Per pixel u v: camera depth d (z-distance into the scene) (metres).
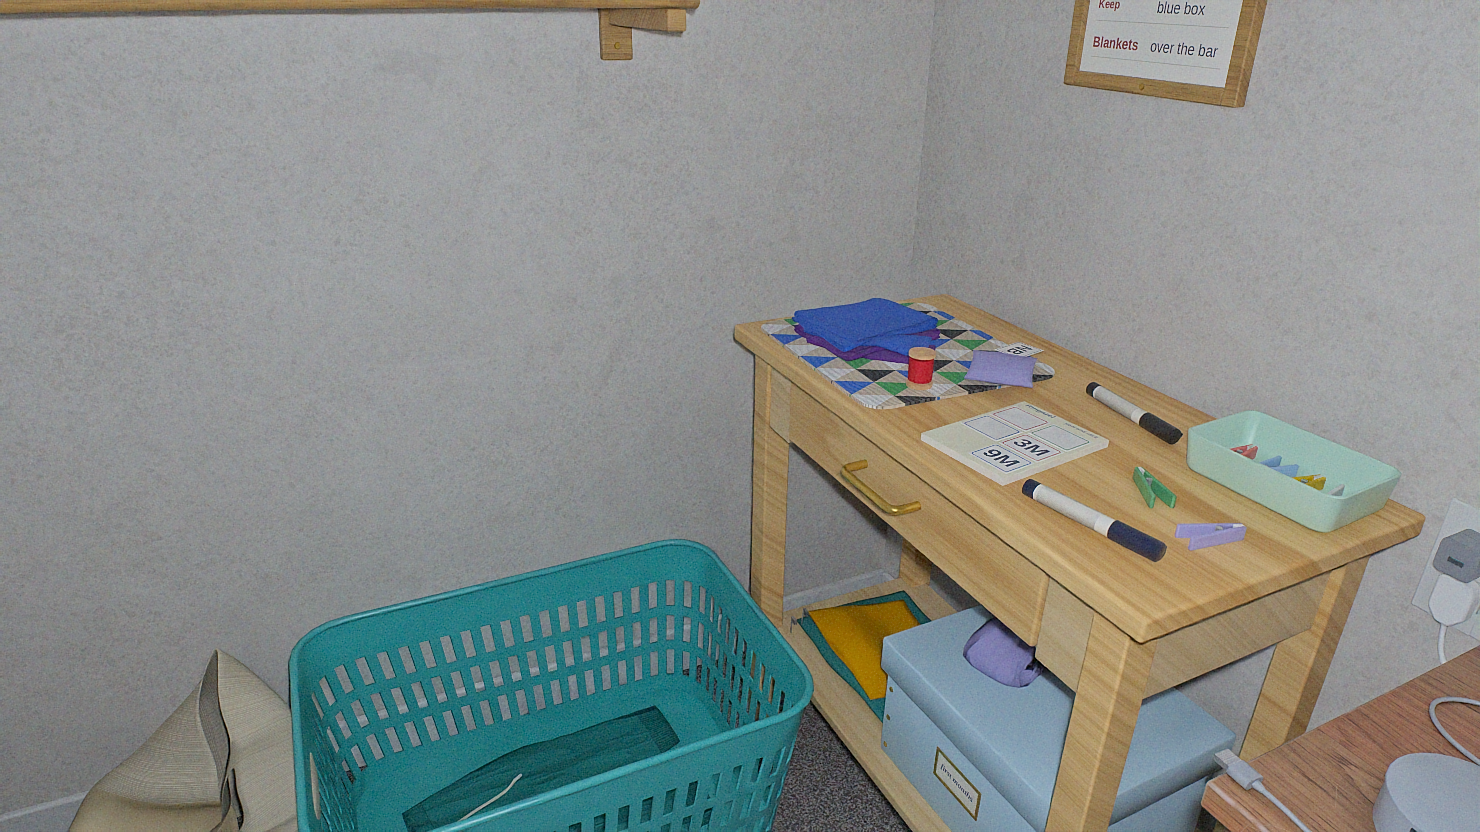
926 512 0.926
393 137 1.062
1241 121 0.911
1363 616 0.885
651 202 1.233
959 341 1.165
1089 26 1.051
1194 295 0.998
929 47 1.324
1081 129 1.100
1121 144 1.051
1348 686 0.912
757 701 1.446
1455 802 0.518
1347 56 0.807
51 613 1.100
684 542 1.449
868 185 1.371
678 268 1.288
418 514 1.262
